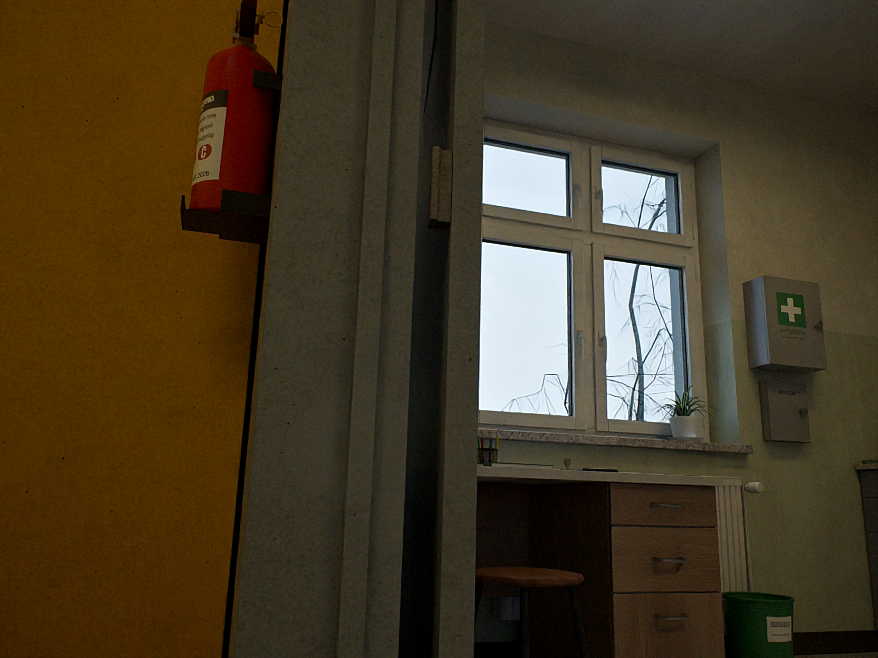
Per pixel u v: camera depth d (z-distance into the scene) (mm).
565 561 2542
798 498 3537
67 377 1093
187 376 1147
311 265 843
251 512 764
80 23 1217
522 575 1881
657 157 4007
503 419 3360
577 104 3643
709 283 3841
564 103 3619
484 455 2831
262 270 1285
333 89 901
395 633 783
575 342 3567
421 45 955
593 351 3613
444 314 924
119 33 1234
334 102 898
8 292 1093
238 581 783
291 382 807
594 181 3814
